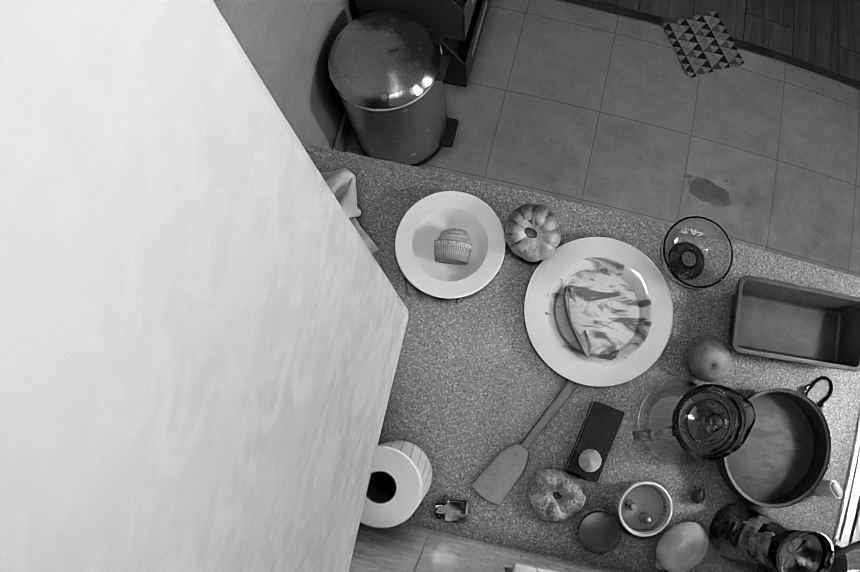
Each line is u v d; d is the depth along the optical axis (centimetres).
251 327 22.5
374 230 120.2
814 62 223.3
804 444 115.4
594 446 111.5
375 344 48.1
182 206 15.6
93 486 13.7
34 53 8.6
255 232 20.9
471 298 118.7
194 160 15.6
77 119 10.5
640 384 117.0
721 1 226.0
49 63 9.1
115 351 13.9
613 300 118.2
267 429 26.8
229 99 16.6
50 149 9.9
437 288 115.0
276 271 23.8
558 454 115.3
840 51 224.2
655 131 218.6
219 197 17.6
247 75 17.4
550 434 115.8
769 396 116.6
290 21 146.6
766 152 218.1
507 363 117.3
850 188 216.9
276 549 31.9
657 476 114.9
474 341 117.8
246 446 24.5
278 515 31.1
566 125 218.6
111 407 14.1
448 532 113.5
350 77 168.9
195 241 16.8
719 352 111.2
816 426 113.5
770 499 114.1
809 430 115.8
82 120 10.6
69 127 10.3
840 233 214.7
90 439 13.3
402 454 93.1
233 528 24.6
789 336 118.0
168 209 14.9
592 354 117.0
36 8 8.1
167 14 12.3
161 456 17.3
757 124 219.5
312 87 174.7
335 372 37.2
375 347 48.4
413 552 92.4
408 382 116.8
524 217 111.8
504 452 114.2
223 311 19.8
